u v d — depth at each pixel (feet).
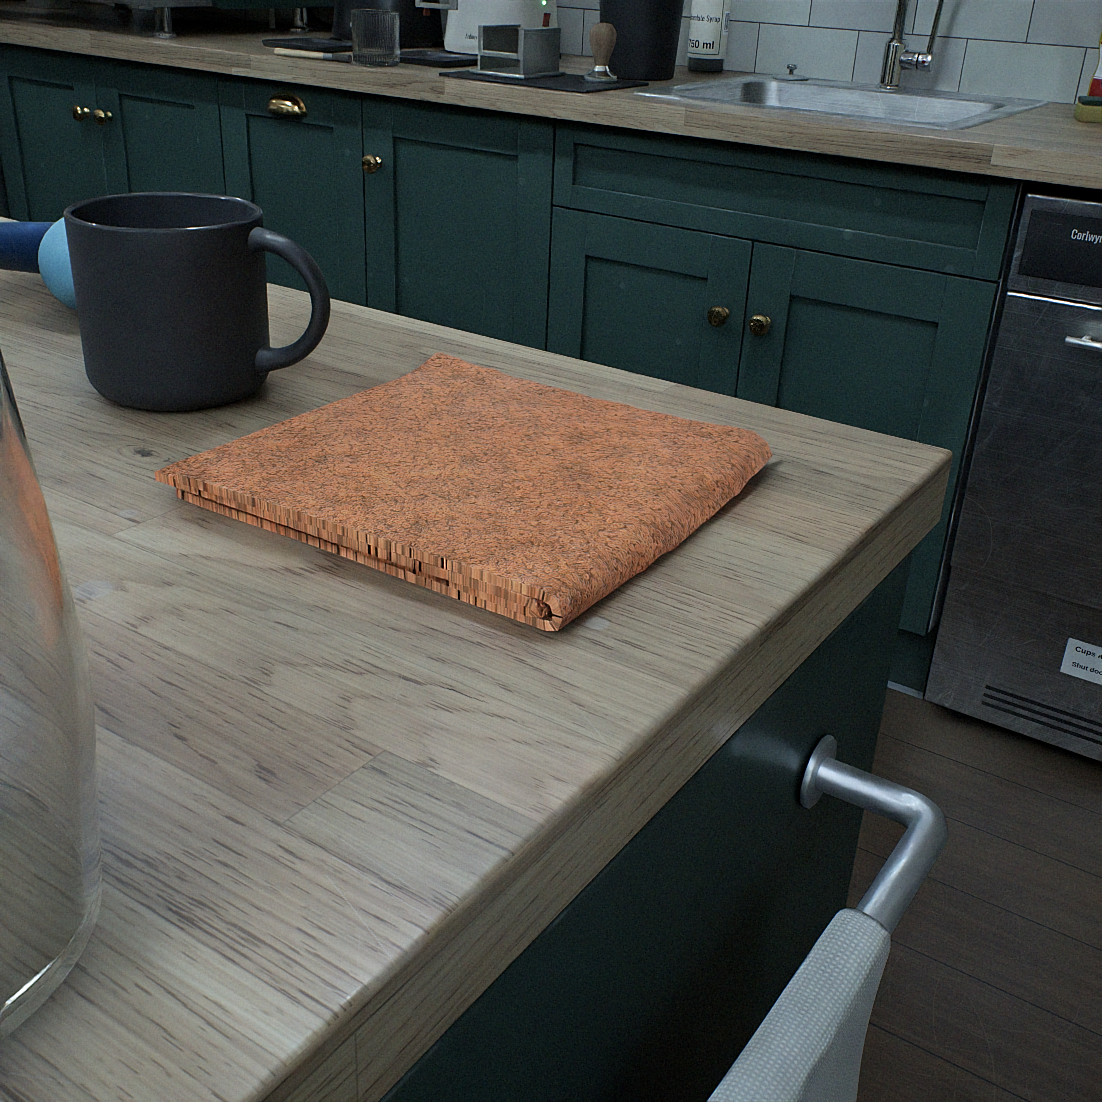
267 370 2.022
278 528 1.596
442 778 1.151
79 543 1.551
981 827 5.830
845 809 2.044
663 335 6.725
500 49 7.007
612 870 1.255
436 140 7.095
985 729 6.573
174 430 1.910
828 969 1.385
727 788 1.493
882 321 6.005
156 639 1.352
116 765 1.148
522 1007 1.162
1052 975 5.001
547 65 6.928
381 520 1.527
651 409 2.092
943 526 6.169
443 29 9.029
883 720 6.607
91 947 0.945
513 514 1.560
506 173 6.934
